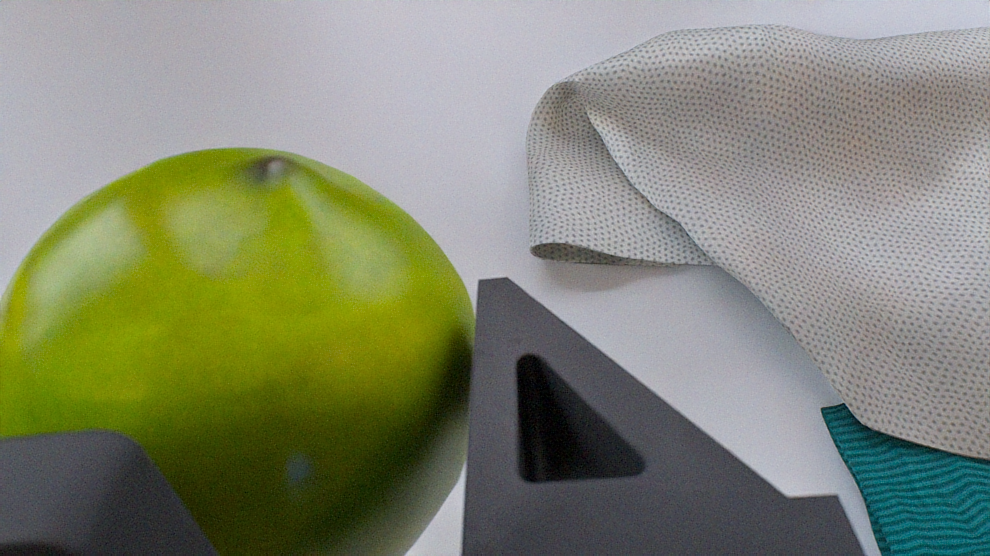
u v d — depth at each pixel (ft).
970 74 0.760
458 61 0.884
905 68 0.747
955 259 0.694
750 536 0.179
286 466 0.238
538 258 0.704
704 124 0.750
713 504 0.188
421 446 0.272
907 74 0.745
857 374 0.613
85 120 0.833
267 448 0.235
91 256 0.249
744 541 0.178
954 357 0.635
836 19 0.917
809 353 0.615
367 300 0.262
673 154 0.746
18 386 0.242
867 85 0.734
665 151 0.750
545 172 0.729
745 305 0.680
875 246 0.711
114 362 0.233
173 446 0.230
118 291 0.240
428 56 0.890
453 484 0.325
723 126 0.744
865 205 0.733
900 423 0.595
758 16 0.923
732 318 0.672
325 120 0.829
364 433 0.251
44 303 0.245
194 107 0.844
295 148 0.804
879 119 0.741
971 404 0.610
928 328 0.655
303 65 0.883
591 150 0.780
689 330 0.666
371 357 0.254
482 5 0.946
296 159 0.315
